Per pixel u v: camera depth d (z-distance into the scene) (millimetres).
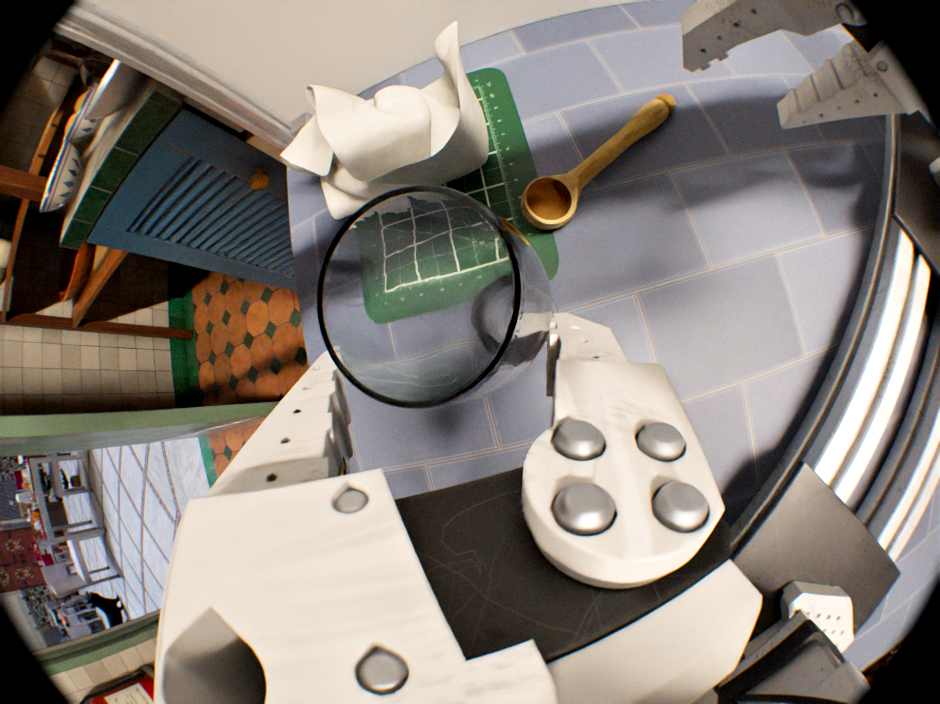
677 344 191
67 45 260
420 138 185
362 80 254
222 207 549
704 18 68
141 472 1741
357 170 174
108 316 1114
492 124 227
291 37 184
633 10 194
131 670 631
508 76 227
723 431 179
